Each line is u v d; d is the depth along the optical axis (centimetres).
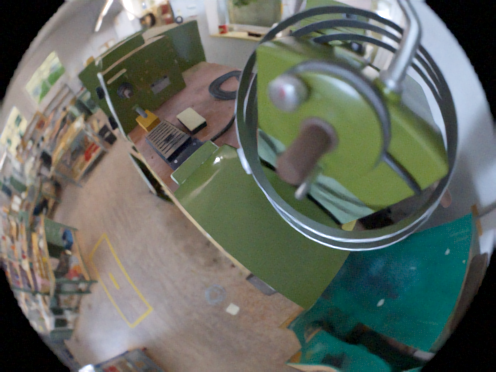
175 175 24.7
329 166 10.7
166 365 87.9
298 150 7.8
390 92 5.2
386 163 8.2
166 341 108.2
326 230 13.0
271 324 118.8
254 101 16.4
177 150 33.2
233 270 146.1
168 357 95.9
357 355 20.9
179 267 149.0
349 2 28.6
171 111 45.1
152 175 143.0
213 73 52.9
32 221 127.5
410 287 27.0
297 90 6.4
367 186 11.2
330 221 18.9
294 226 16.7
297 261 17.3
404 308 22.3
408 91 7.1
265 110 14.0
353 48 7.4
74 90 229.9
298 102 6.8
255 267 17.0
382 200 10.6
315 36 10.1
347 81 5.4
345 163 9.2
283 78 6.6
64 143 143.9
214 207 19.9
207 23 106.1
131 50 27.8
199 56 59.8
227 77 48.3
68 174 226.2
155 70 35.9
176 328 117.9
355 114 6.2
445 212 59.9
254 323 120.7
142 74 33.5
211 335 115.4
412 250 39.0
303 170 7.6
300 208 19.3
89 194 195.6
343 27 7.7
